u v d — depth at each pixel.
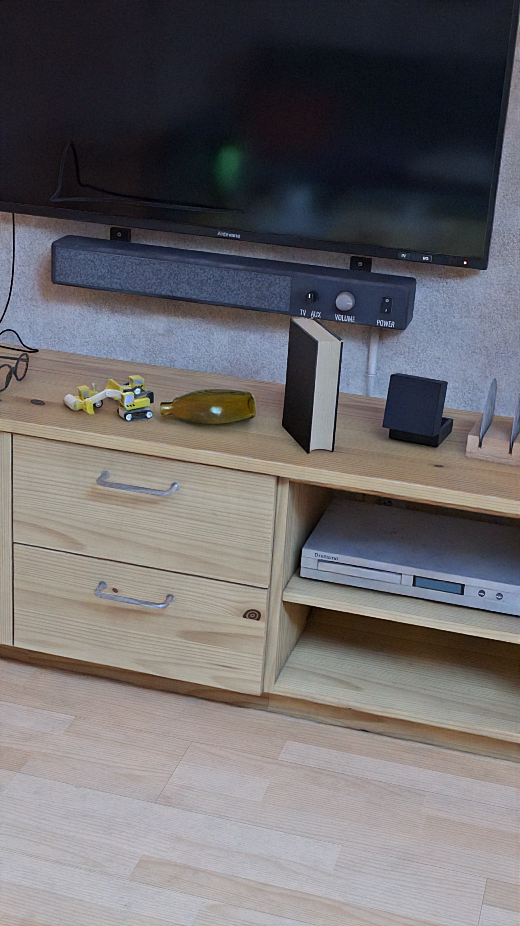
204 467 2.279
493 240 2.452
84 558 2.406
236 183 2.468
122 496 2.341
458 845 2.157
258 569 2.317
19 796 2.207
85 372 2.606
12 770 2.272
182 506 2.316
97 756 2.325
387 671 2.480
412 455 2.295
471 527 2.506
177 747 2.366
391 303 2.440
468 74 2.293
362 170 2.397
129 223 2.552
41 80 2.503
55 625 2.472
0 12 2.480
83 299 2.715
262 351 2.648
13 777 2.254
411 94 2.330
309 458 2.252
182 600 2.380
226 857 2.094
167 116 2.461
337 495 2.709
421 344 2.555
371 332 2.560
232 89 2.411
